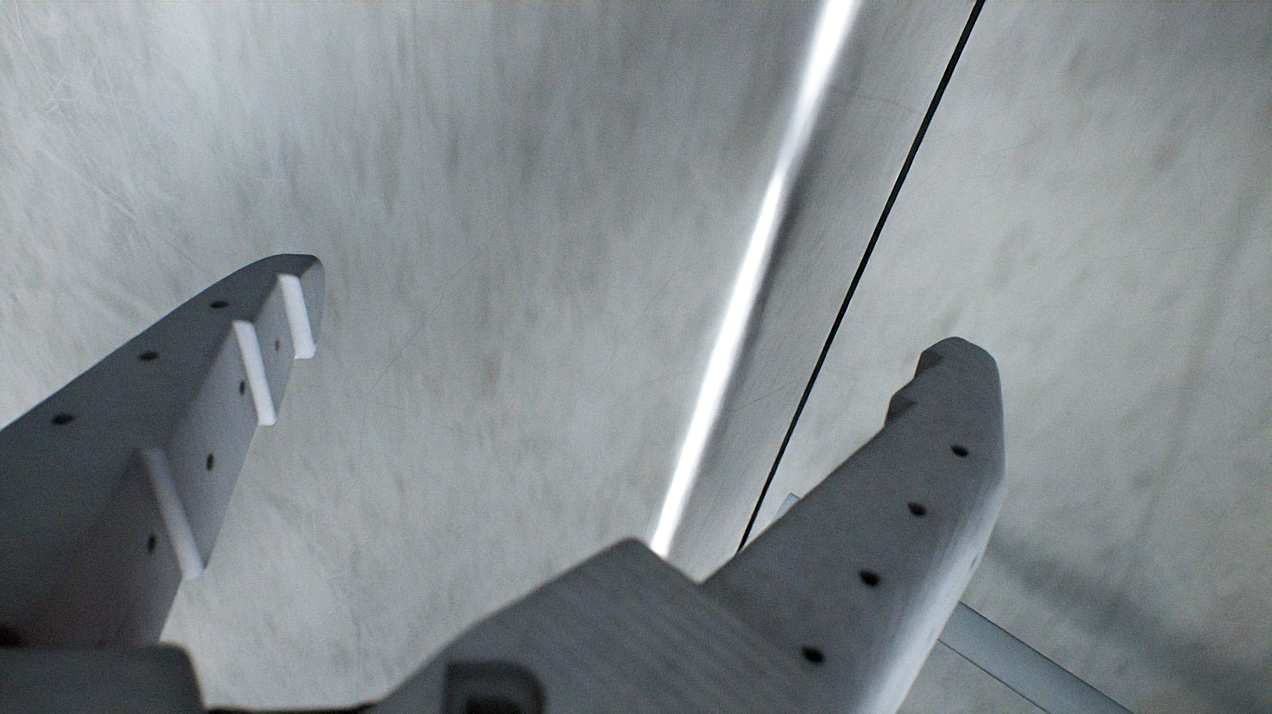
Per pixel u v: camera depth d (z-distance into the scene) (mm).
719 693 59
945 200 156
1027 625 193
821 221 124
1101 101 137
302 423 201
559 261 135
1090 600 182
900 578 83
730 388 134
